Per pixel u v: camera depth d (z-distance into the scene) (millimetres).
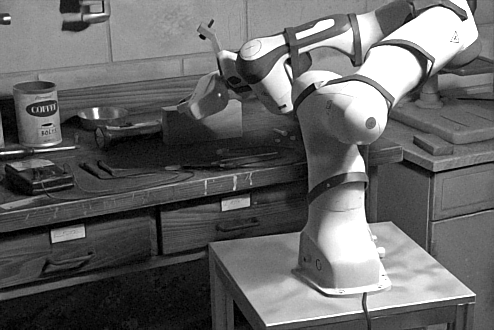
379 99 1985
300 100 2073
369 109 1963
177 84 3002
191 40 3002
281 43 2244
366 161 2649
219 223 2584
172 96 3007
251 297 2071
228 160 2612
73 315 3120
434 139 3019
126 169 2533
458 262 3124
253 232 2650
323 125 2024
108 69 2901
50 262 2361
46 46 2786
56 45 2799
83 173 2495
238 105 2760
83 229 2395
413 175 3029
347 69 3323
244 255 2260
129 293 3199
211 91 2346
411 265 2235
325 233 2112
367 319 2011
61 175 2372
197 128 2729
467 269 3155
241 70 2258
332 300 2069
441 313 2102
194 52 3021
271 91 2292
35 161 2455
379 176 3175
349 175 2076
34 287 2401
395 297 2089
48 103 2643
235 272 2178
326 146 2098
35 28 2753
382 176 3162
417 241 3087
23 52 2759
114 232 2441
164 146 2703
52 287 2425
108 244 2444
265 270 2191
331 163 2079
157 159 2606
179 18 2958
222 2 3011
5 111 2766
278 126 2899
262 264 2219
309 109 2052
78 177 2468
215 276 2317
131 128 2682
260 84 2274
